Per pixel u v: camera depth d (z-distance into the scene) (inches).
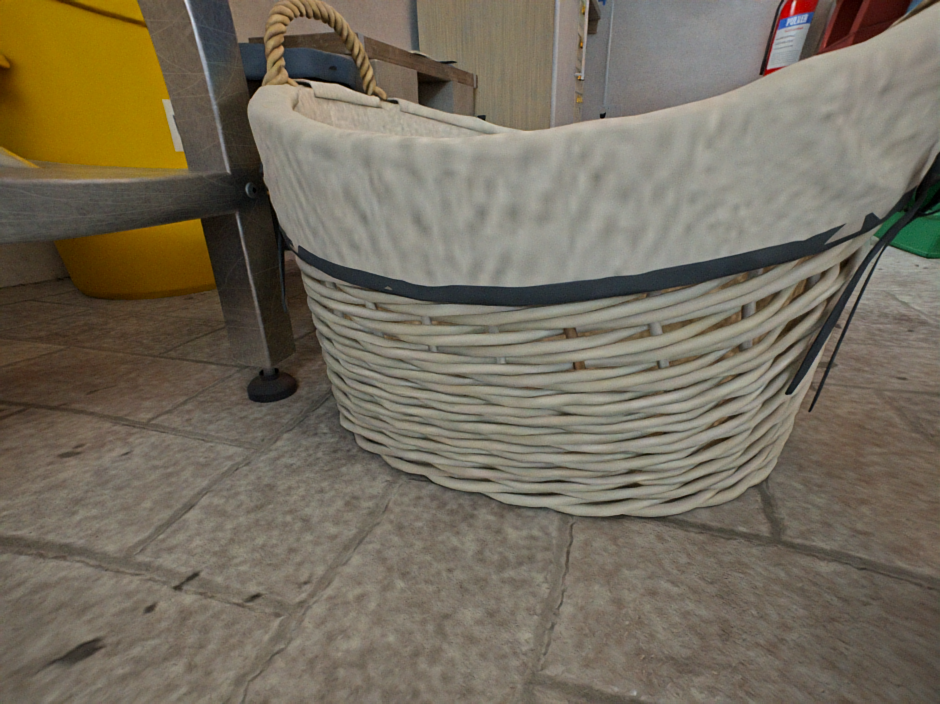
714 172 8.30
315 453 15.48
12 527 13.06
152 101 28.16
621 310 9.75
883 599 10.52
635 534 12.07
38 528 12.93
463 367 11.43
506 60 78.92
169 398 19.11
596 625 9.87
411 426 13.12
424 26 80.73
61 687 9.38
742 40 116.39
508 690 8.76
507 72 79.50
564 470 11.98
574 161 8.49
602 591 10.59
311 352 23.03
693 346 10.16
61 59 26.33
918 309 26.56
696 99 122.79
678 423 11.18
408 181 9.68
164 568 11.48
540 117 80.44
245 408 18.25
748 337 10.39
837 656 9.40
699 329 10.21
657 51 121.62
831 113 8.21
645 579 10.86
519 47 77.70
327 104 17.20
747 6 114.31
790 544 11.73
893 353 21.57
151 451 15.84
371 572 11.17
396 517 12.75
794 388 11.42
